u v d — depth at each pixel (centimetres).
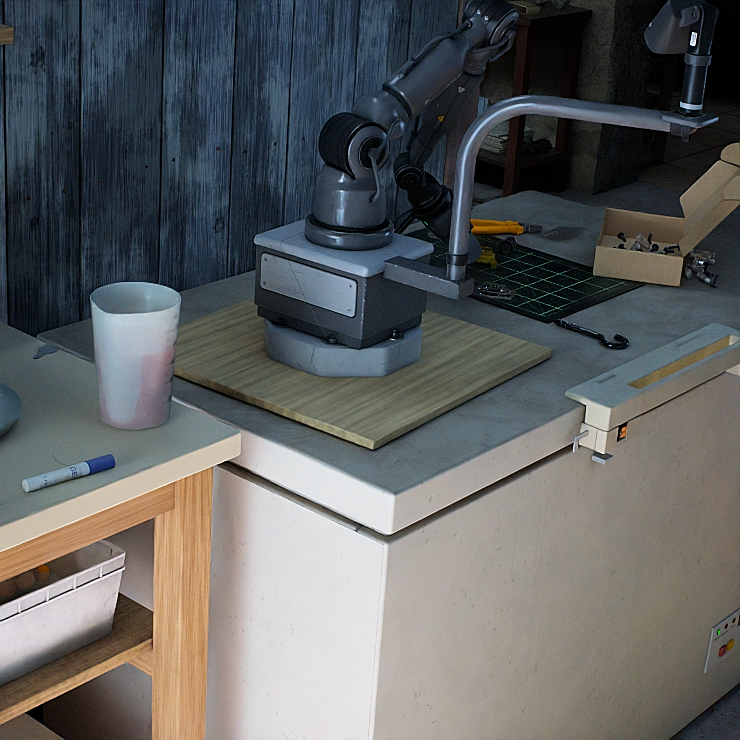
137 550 241.5
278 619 223.9
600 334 257.7
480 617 230.3
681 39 205.6
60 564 225.7
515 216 318.6
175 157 268.2
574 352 252.5
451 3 312.5
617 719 278.2
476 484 217.7
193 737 224.7
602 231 303.7
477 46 238.8
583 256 297.8
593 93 637.6
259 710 231.8
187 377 231.4
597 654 264.0
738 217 636.2
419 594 215.7
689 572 282.8
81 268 259.7
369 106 229.2
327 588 215.5
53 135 246.9
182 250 276.2
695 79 203.4
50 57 241.9
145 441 203.2
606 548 254.7
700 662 299.5
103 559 219.3
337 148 227.9
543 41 647.8
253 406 225.2
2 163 240.9
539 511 234.2
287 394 225.8
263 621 226.1
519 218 317.5
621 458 249.2
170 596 214.8
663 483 263.6
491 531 225.3
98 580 213.4
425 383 232.8
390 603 210.9
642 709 285.3
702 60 202.2
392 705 219.1
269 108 282.0
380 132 228.6
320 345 231.4
